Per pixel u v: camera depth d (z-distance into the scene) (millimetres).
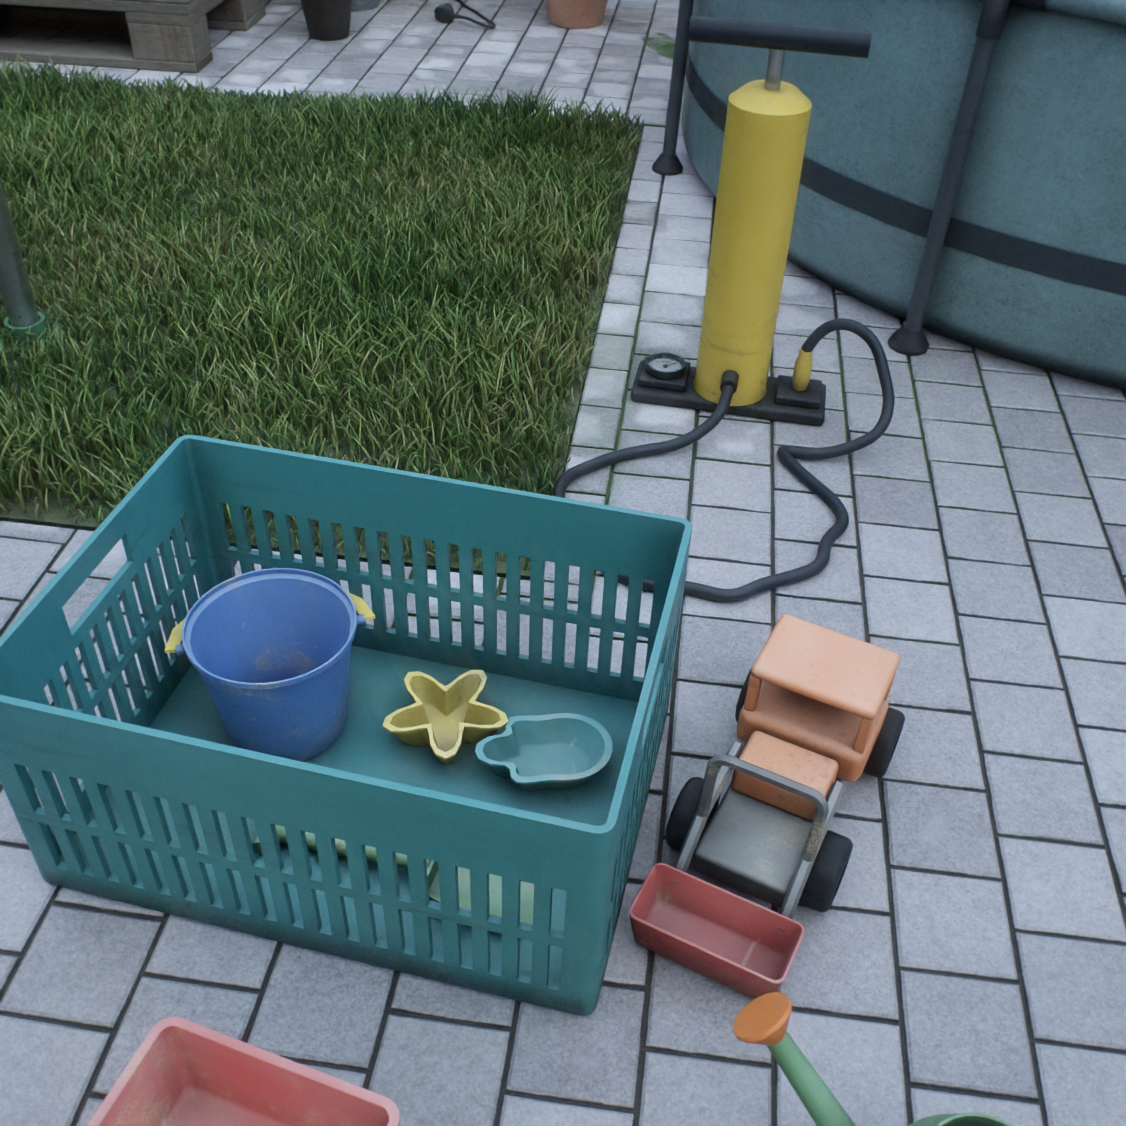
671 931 953
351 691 1155
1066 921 981
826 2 1652
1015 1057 886
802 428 1552
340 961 935
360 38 2819
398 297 1745
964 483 1466
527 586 1293
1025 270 1591
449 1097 853
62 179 2047
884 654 1019
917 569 1333
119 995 907
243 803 828
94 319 1722
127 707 1065
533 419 1492
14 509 1370
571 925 824
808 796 904
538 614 1113
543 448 1468
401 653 1194
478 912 842
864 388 1636
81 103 2395
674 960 931
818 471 1476
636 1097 861
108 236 1931
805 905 966
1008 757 1120
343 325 1683
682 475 1462
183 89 2512
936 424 1569
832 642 1029
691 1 2026
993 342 1680
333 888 869
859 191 1710
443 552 1093
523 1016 904
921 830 1050
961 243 1627
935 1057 885
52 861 950
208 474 1104
